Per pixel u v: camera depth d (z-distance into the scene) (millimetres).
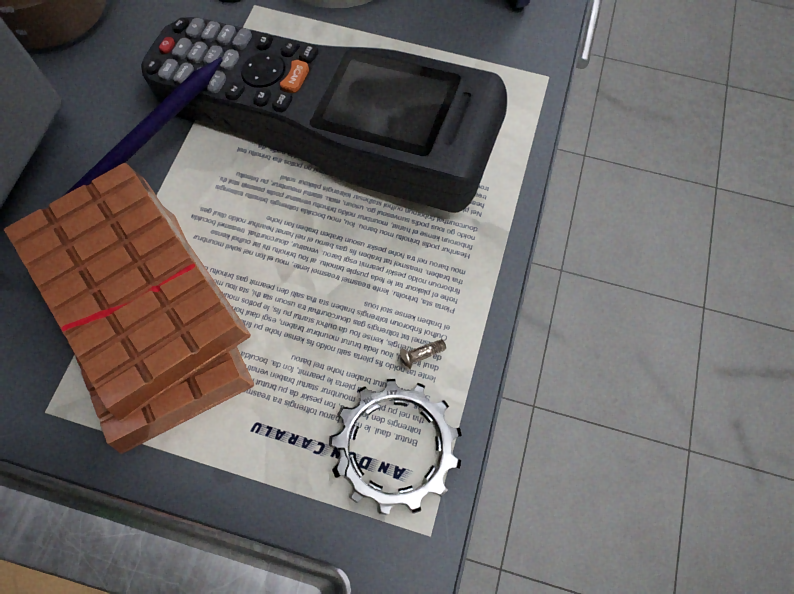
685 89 1444
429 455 246
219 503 239
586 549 1067
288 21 330
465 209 289
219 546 229
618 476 1114
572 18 334
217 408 252
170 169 295
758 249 1290
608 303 1239
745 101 1433
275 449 246
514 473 1113
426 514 238
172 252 244
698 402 1166
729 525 1085
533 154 301
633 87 1444
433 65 276
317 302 270
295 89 275
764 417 1157
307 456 246
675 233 1301
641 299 1243
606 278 1260
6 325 265
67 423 249
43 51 321
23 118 263
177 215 285
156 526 231
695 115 1416
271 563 227
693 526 1084
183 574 227
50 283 240
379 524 237
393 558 232
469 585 1043
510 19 333
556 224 1305
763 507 1097
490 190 293
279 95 273
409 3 337
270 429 249
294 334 265
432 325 267
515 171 297
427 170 254
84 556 228
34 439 247
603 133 1394
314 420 251
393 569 231
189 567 227
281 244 280
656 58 1478
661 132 1397
